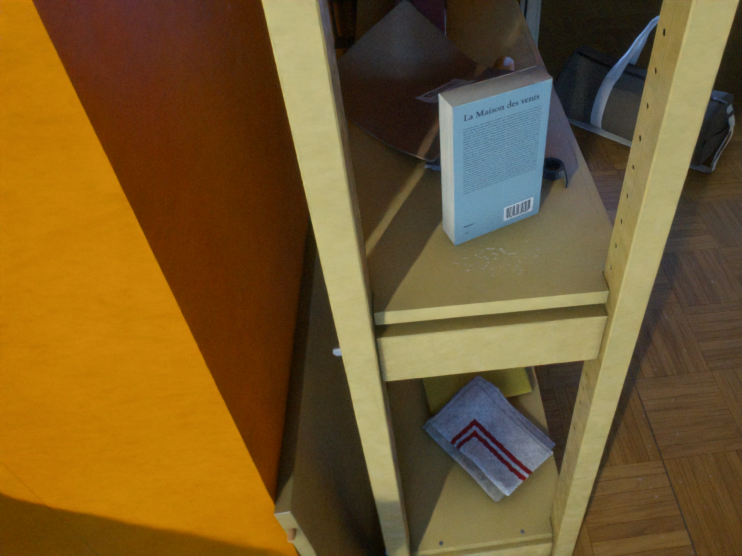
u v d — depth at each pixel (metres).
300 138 0.423
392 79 0.907
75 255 0.355
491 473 1.058
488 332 0.616
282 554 0.666
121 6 0.344
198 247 0.437
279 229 0.698
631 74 2.004
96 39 0.313
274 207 0.682
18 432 0.458
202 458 0.517
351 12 1.708
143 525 0.580
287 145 0.778
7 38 0.269
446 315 0.604
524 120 0.598
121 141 0.332
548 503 1.047
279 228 0.699
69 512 0.546
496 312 0.612
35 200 0.326
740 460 1.232
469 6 1.118
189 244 0.420
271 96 0.707
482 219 0.654
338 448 0.831
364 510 0.965
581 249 0.656
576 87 2.053
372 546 0.996
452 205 0.623
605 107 2.010
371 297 0.591
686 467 1.219
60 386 0.430
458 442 1.102
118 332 0.402
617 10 2.843
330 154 0.435
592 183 0.740
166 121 0.396
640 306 0.601
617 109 1.985
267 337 0.610
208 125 0.478
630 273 0.566
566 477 0.880
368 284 0.568
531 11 1.766
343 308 0.544
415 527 1.014
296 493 0.612
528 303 0.609
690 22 0.404
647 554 1.098
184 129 0.426
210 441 0.501
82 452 0.487
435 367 0.643
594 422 0.741
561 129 0.825
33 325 0.387
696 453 1.241
